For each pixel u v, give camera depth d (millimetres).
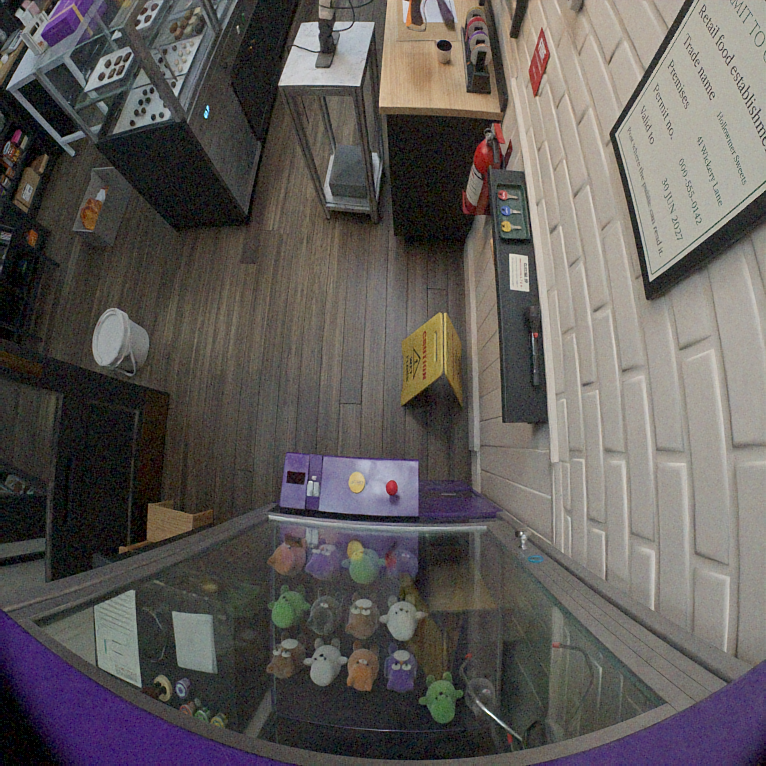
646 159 385
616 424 483
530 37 827
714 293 290
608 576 451
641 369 430
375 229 2022
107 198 1885
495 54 1144
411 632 705
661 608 319
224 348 1820
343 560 807
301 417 1730
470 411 1687
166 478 1613
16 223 1676
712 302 296
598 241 554
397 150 1309
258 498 1613
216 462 1653
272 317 1872
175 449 1659
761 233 223
